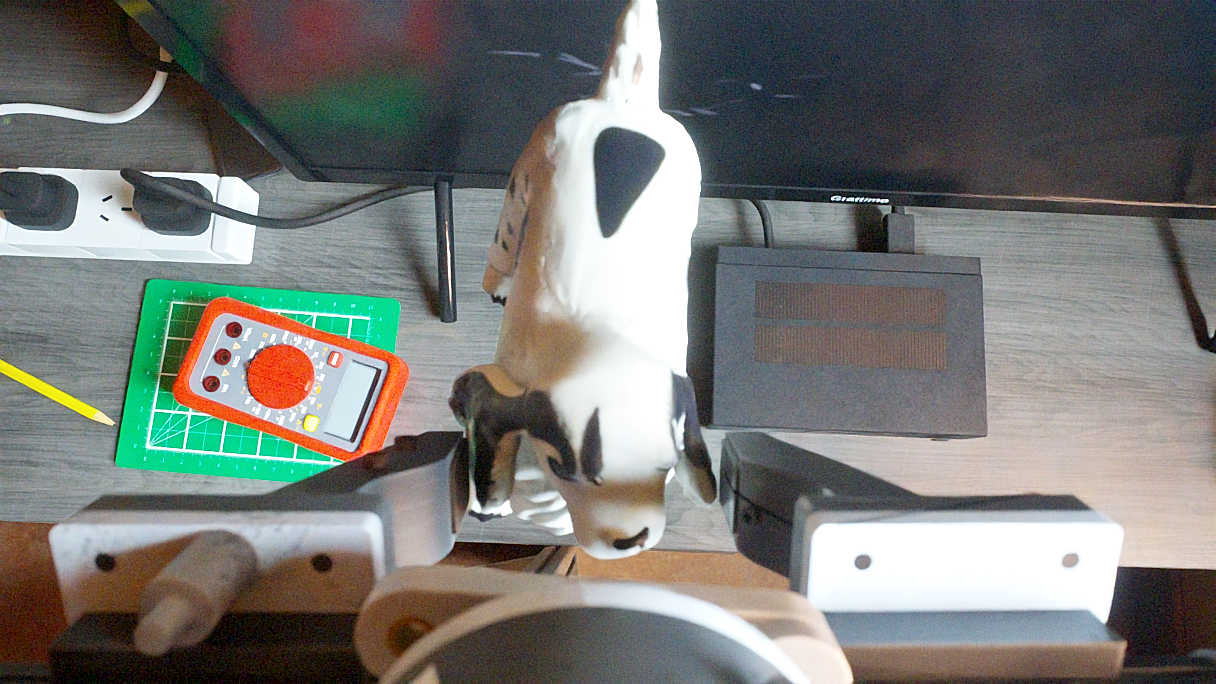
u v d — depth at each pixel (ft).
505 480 0.540
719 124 1.328
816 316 1.664
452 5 1.020
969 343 1.658
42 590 3.411
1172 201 1.577
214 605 0.299
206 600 0.296
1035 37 1.035
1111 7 0.963
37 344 1.761
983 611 0.350
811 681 0.275
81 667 0.320
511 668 0.222
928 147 1.381
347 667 0.322
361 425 1.637
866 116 1.277
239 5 1.036
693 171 0.731
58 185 1.657
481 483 0.556
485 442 0.550
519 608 0.252
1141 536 1.714
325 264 1.795
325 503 0.356
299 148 1.496
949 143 1.361
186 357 1.648
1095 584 0.350
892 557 0.344
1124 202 1.590
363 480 0.472
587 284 0.620
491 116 1.332
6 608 3.397
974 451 1.740
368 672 0.331
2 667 0.331
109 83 1.861
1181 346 1.781
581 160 0.679
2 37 1.878
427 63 1.167
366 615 0.280
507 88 1.233
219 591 0.304
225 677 0.322
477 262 1.799
